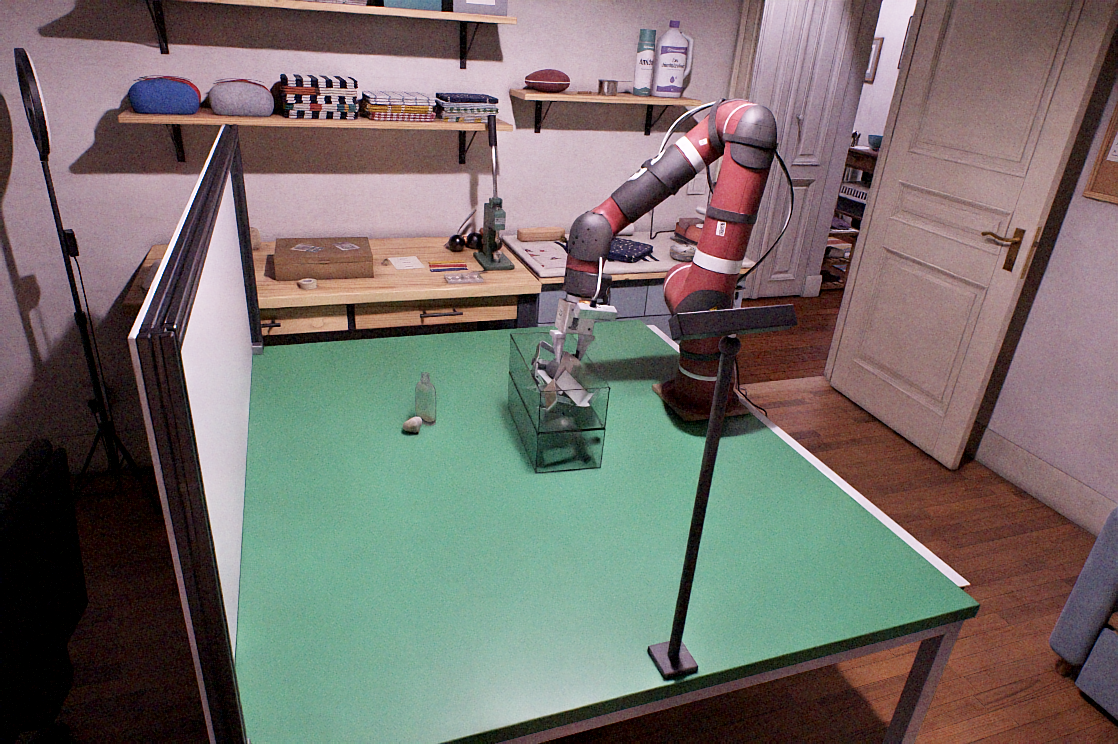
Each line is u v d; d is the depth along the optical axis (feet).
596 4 8.853
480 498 4.929
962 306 10.128
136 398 9.031
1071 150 9.223
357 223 9.018
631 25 9.101
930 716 6.590
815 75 15.204
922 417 10.951
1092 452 9.303
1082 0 8.247
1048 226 9.588
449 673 3.583
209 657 2.627
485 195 9.407
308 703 3.376
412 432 5.666
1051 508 9.818
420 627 3.843
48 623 4.363
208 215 3.347
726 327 2.868
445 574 4.226
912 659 7.200
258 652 3.626
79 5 7.215
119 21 7.375
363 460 5.263
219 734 2.791
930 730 6.453
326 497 4.830
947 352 10.431
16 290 8.092
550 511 4.846
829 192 16.531
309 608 3.917
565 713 3.432
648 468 5.407
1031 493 10.083
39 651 4.310
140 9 7.390
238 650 3.630
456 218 9.409
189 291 2.510
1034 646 7.466
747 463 5.561
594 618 3.982
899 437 11.375
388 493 4.915
